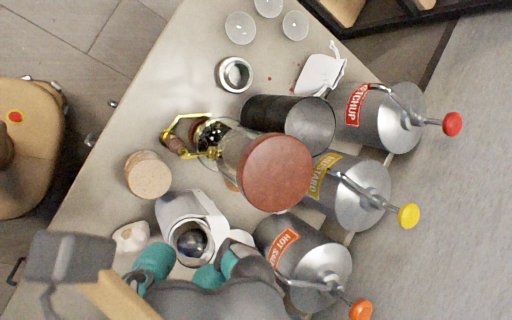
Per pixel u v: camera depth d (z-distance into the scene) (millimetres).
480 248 525
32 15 1104
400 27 986
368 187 593
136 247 540
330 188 591
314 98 514
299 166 354
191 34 568
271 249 635
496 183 554
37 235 104
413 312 559
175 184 604
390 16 1057
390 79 908
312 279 567
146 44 1322
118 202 556
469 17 784
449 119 519
